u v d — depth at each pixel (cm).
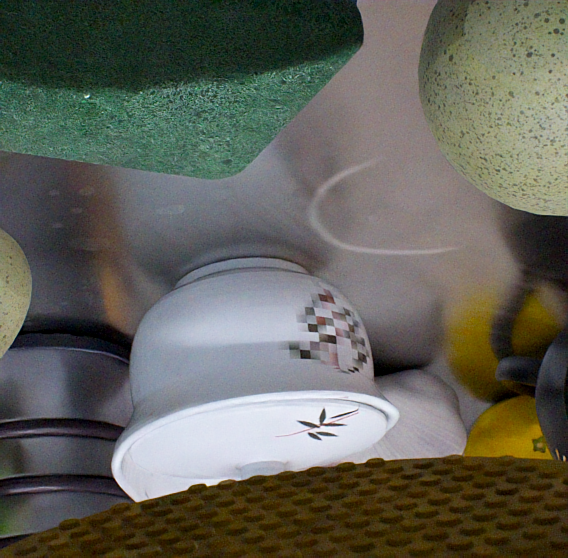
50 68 23.1
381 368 52.6
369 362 39.7
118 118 25.1
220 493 16.6
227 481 17.1
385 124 33.1
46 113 24.6
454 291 45.2
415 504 14.9
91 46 22.6
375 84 31.1
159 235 37.8
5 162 32.6
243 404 36.2
